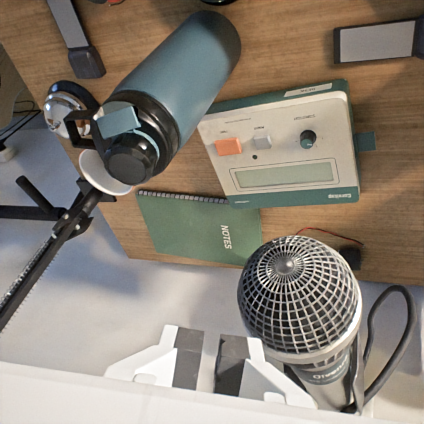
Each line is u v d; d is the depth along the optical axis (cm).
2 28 50.2
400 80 39.5
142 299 74.8
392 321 59.1
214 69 35.4
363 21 36.8
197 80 32.7
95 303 77.1
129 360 10.9
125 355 66.4
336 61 39.3
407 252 55.5
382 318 59.9
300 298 13.8
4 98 110.1
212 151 47.4
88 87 52.5
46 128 154.0
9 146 140.5
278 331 14.3
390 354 55.5
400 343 26.4
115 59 48.2
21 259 93.9
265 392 10.3
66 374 8.7
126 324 71.3
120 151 26.5
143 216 66.9
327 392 21.0
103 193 66.7
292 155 44.2
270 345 15.3
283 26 39.4
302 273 14.1
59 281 84.6
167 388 8.8
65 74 52.2
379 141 44.9
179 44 34.1
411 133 43.0
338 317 14.2
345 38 37.5
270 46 41.2
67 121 30.6
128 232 73.8
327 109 39.0
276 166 46.0
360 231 55.4
